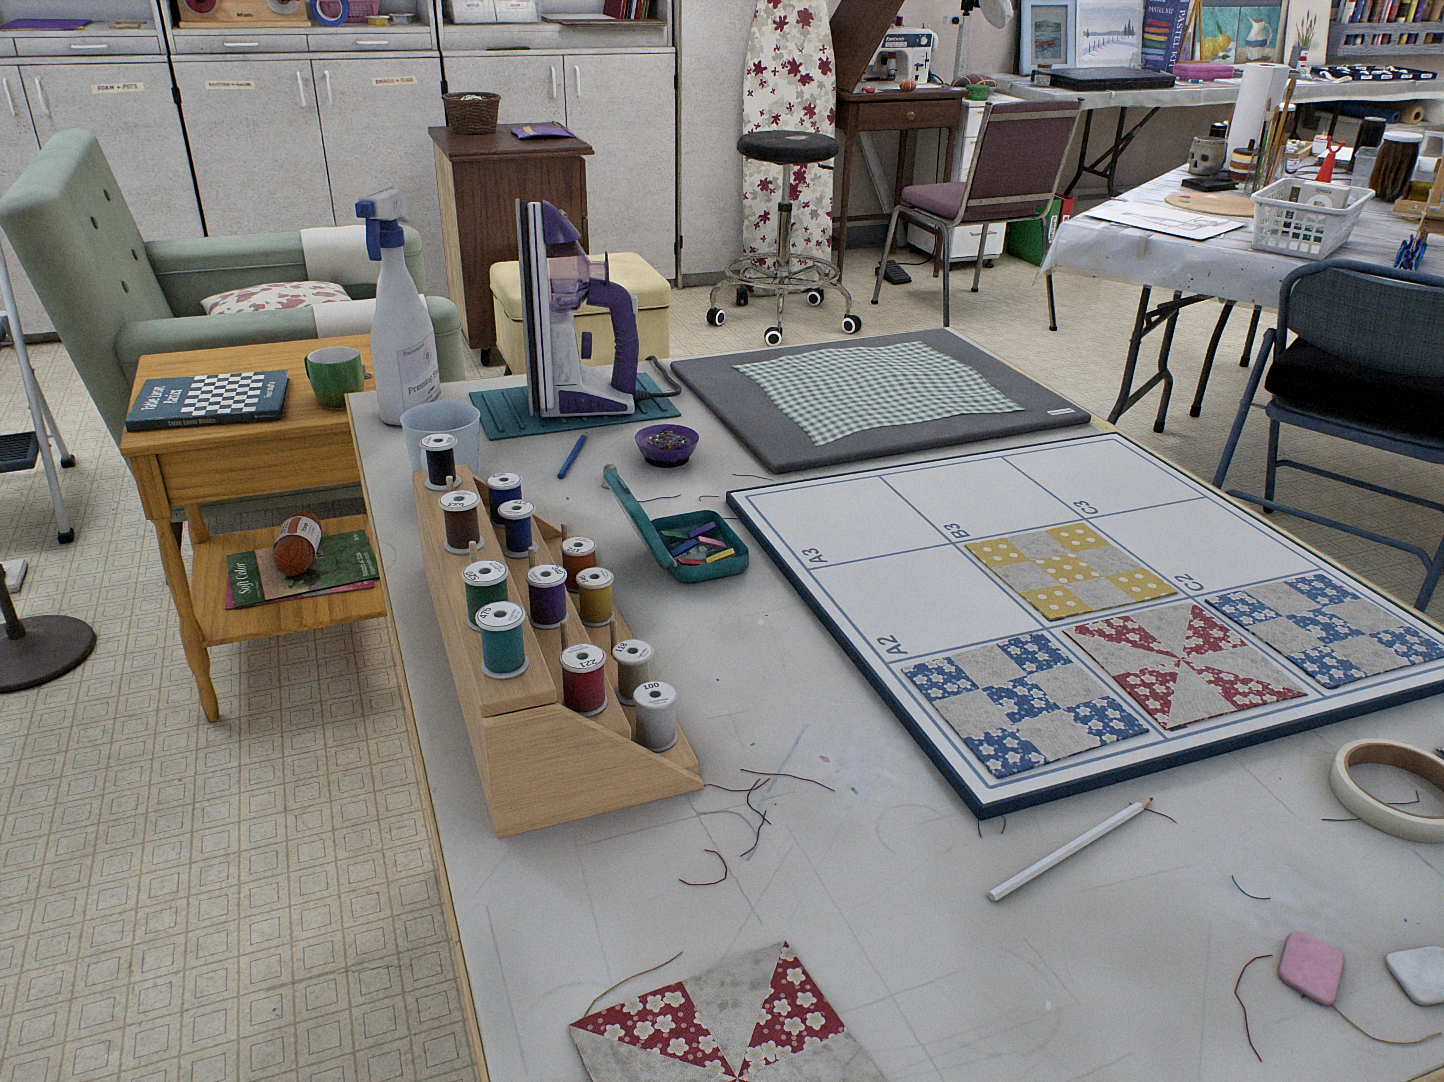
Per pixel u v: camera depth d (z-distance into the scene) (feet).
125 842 5.956
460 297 11.998
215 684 7.166
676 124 13.808
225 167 12.202
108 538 8.756
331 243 9.376
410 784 6.395
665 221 14.275
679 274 14.676
